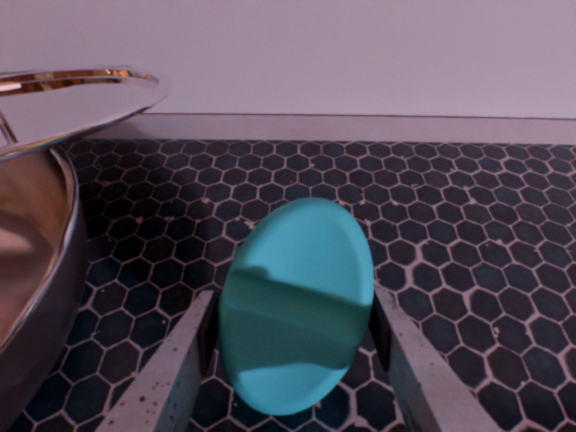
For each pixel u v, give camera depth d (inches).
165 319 8.52
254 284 5.82
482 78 13.60
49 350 6.40
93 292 9.01
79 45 12.95
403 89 13.98
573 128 14.25
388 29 12.43
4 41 12.85
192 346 5.11
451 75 13.54
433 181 11.95
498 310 8.69
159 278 9.31
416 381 4.29
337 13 12.10
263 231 5.76
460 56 13.03
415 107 14.51
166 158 12.76
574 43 12.60
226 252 9.90
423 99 14.26
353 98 14.28
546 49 12.78
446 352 7.98
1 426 5.80
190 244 10.09
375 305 6.07
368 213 10.93
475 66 13.28
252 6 11.99
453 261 9.70
